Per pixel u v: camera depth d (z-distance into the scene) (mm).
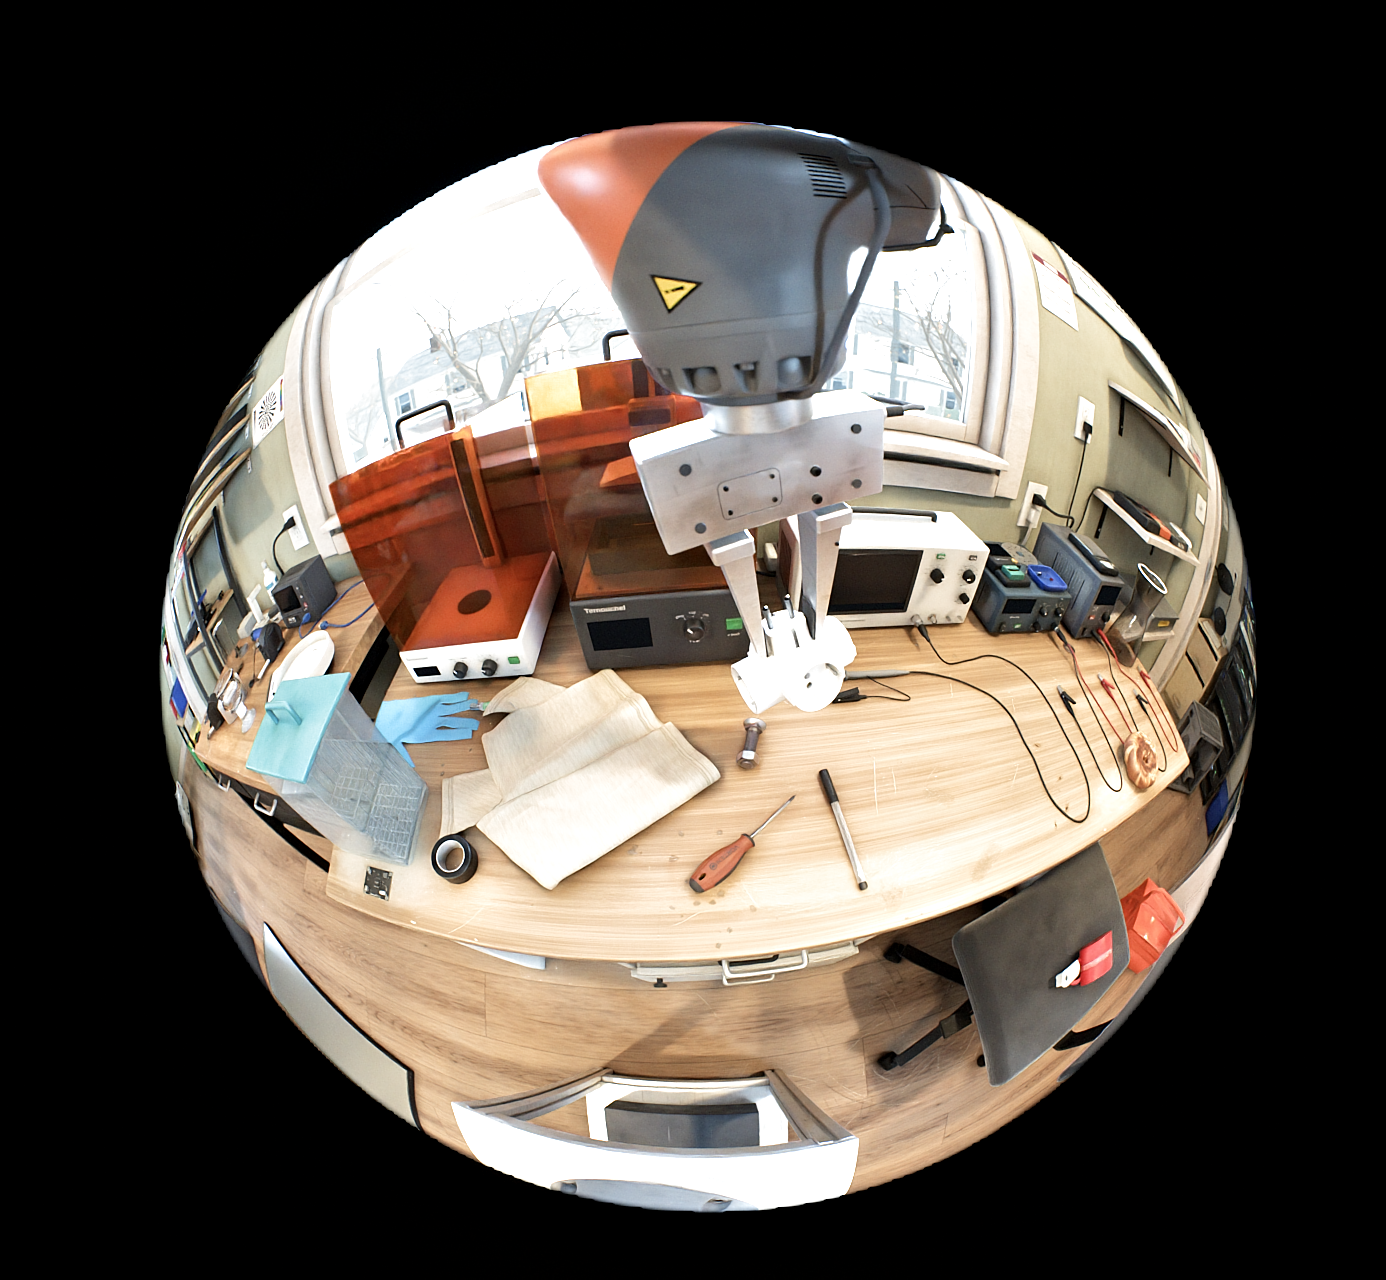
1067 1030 259
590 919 358
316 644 498
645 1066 683
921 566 555
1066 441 585
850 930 340
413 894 352
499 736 493
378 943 814
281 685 305
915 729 505
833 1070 645
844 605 597
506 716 508
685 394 157
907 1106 483
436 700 562
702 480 197
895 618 623
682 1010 811
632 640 550
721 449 186
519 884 379
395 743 500
